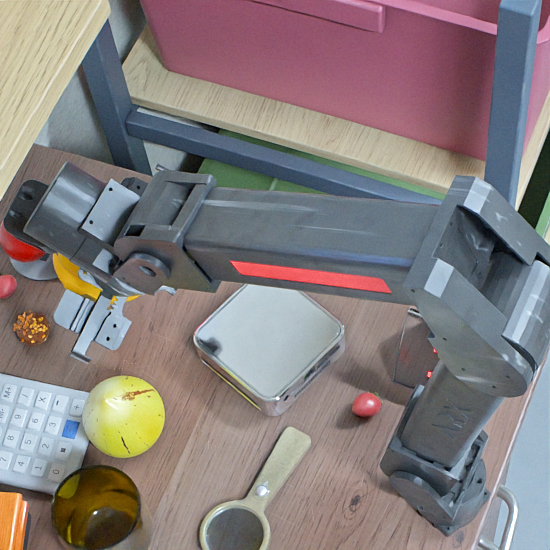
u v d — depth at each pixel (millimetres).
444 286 793
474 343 824
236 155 1461
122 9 1497
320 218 860
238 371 1227
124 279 975
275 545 1206
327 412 1247
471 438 1004
